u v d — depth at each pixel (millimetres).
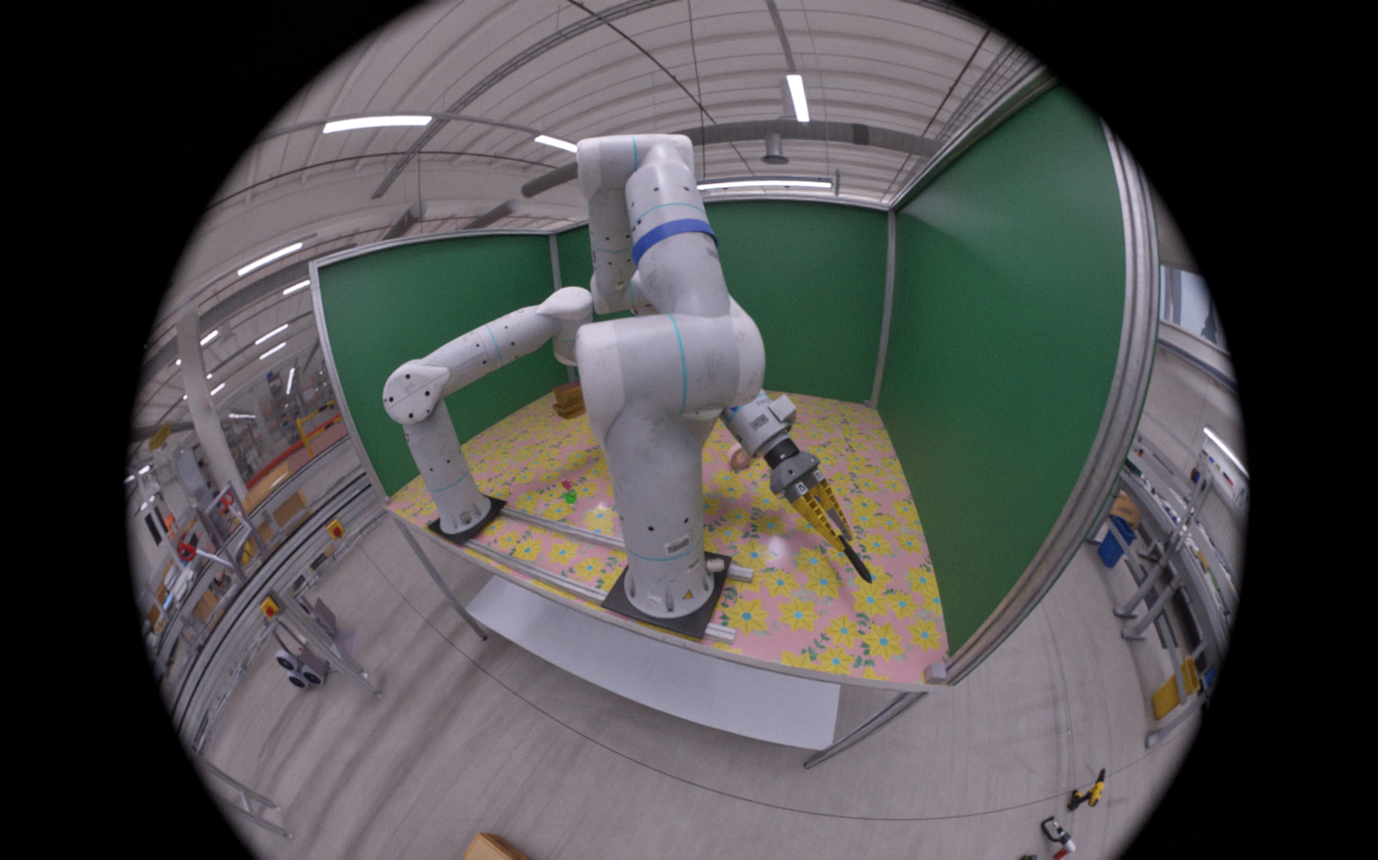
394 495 913
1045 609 1163
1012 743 675
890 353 1081
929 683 373
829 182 1312
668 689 1037
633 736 1069
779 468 528
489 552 645
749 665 505
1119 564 1113
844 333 1201
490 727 1033
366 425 757
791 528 703
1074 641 895
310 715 707
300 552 668
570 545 689
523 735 1030
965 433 487
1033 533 259
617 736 1066
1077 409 175
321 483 3189
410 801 626
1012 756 625
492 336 534
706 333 308
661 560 449
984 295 356
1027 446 286
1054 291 168
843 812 728
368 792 556
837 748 678
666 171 281
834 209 890
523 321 562
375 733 830
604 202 388
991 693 925
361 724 835
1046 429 240
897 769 811
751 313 1300
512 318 554
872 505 751
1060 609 1112
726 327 314
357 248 458
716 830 746
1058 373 202
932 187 422
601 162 295
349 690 962
